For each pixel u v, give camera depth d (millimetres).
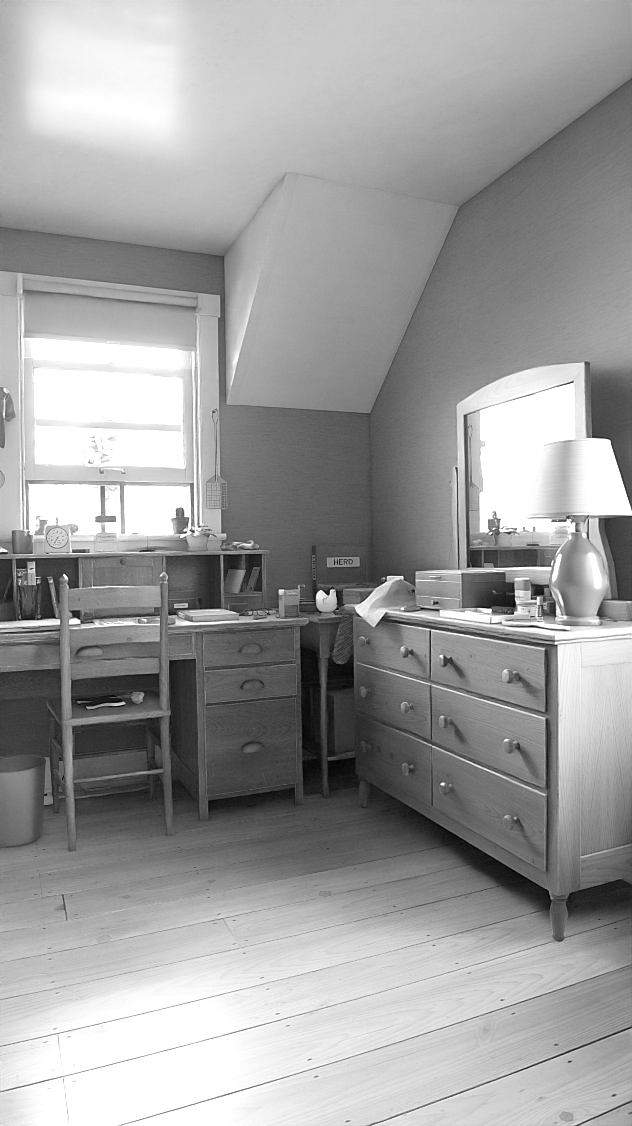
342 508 3624
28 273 3042
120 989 1655
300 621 2845
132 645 2632
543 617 2175
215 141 2409
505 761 1978
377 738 2670
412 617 2382
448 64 2027
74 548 3110
